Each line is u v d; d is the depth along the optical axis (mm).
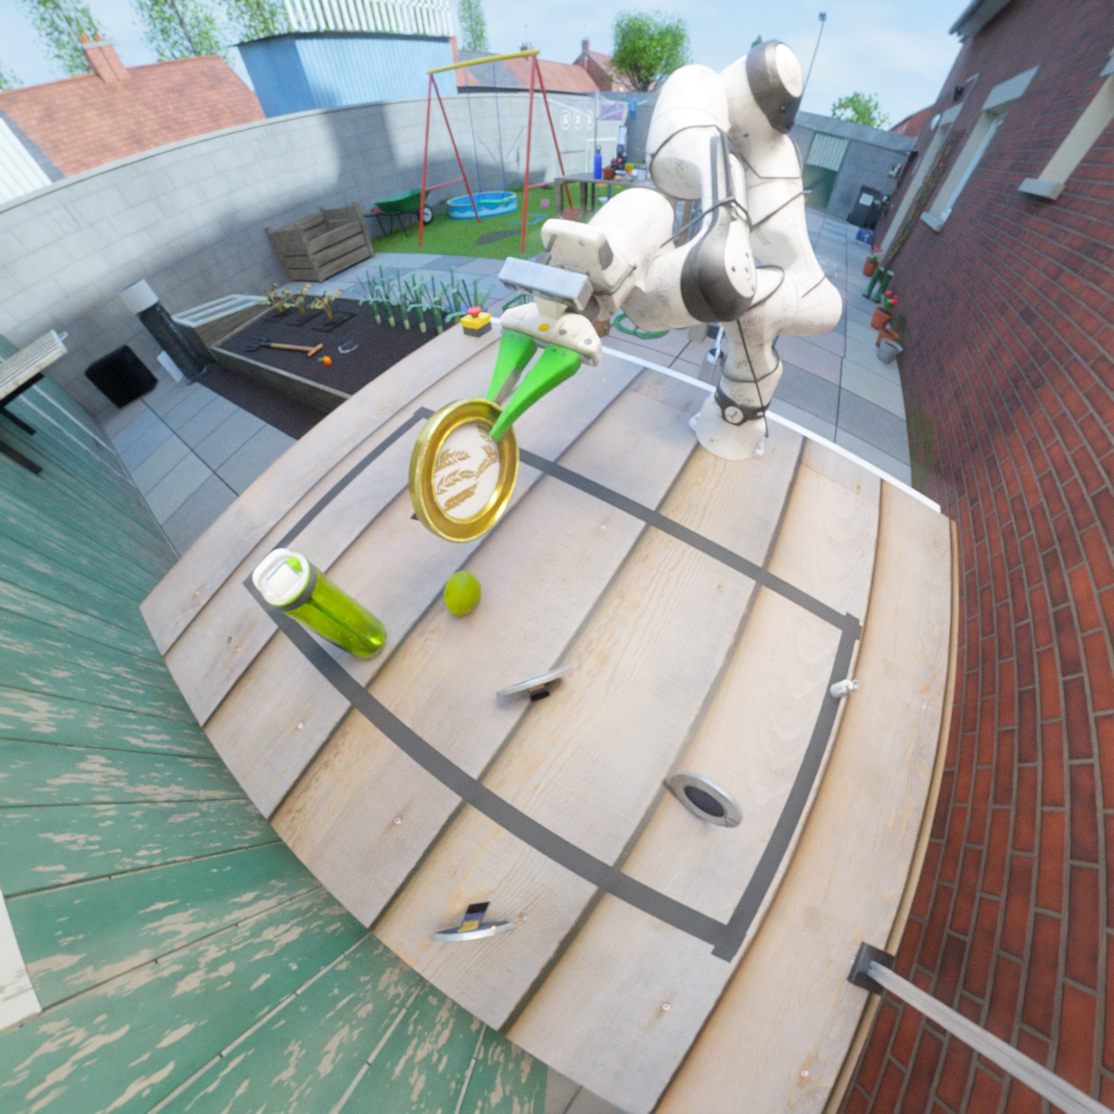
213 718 502
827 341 2574
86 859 226
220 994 217
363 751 496
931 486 1551
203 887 315
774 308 476
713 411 734
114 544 953
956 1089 312
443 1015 362
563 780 484
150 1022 156
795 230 421
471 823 452
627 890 406
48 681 352
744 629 589
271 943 314
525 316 356
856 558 653
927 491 1578
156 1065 134
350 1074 218
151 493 1824
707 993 328
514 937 375
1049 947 341
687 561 652
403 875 411
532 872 421
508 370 359
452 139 3138
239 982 241
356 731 510
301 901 420
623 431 815
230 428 2092
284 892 412
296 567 364
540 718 528
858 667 546
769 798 457
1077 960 295
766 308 476
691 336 2386
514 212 4678
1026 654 709
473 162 4744
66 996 129
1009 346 1116
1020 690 685
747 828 439
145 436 2178
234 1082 157
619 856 430
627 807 464
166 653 555
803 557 655
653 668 562
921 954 546
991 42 1652
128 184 1797
